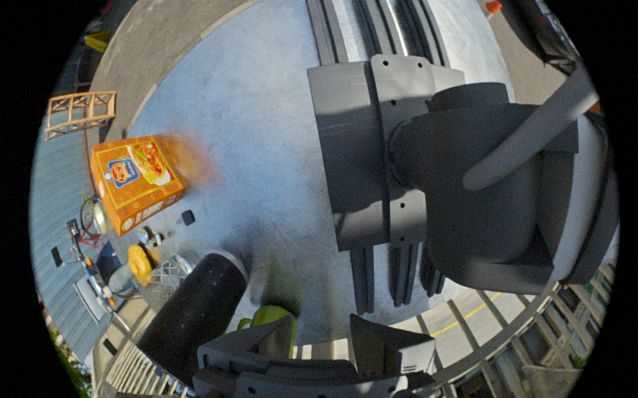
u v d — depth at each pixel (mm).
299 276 264
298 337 337
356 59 151
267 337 66
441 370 218
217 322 170
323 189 212
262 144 192
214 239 244
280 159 199
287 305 293
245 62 150
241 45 140
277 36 138
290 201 219
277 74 160
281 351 82
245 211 225
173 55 657
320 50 126
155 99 152
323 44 123
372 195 176
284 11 122
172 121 172
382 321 310
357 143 157
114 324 791
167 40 563
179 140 184
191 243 250
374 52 139
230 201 220
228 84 161
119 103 685
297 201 219
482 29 89
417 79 120
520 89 605
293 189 213
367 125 150
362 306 248
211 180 209
